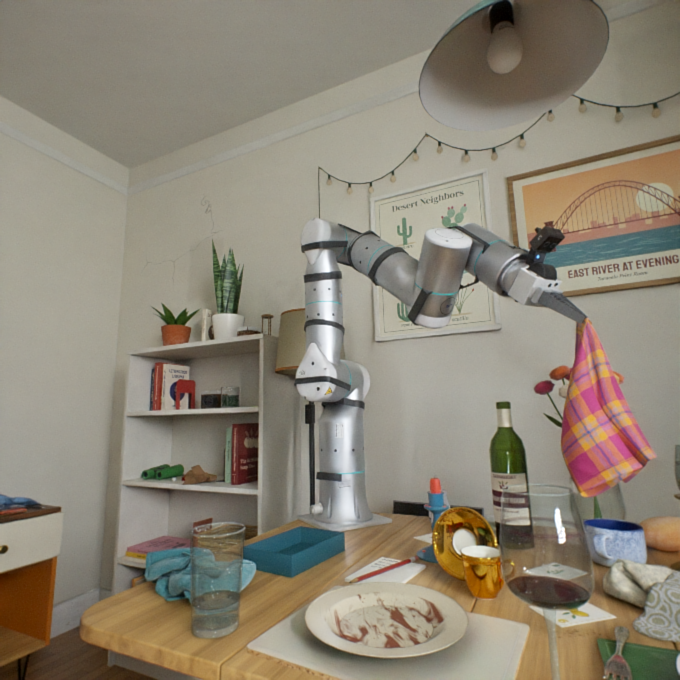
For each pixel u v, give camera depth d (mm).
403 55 1941
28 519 1669
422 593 609
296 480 1835
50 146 2324
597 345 714
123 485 1966
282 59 1949
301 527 959
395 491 1685
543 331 1533
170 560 711
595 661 479
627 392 1395
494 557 644
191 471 1863
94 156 2554
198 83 2077
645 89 1502
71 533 2223
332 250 1194
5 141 2126
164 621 598
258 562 792
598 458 653
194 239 2402
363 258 1108
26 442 2078
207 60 1945
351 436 1138
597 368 708
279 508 1707
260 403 1683
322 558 829
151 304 2481
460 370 1643
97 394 2424
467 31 776
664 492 1315
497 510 903
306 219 2075
